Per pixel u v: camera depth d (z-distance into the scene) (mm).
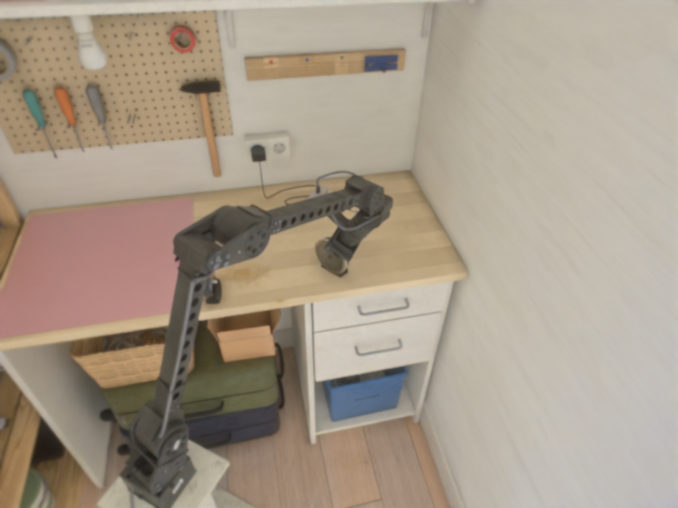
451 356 1589
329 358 1521
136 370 1500
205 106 1370
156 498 877
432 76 1442
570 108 863
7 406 1453
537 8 917
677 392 715
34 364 1371
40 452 1731
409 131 1630
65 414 1527
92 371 1452
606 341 850
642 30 692
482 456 1447
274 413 1836
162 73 1315
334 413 1860
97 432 1774
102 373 1471
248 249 784
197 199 1569
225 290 1286
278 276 1330
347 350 1514
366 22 1360
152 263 1349
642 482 809
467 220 1336
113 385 1534
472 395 1461
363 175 1698
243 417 1783
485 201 1220
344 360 1547
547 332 1026
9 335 1158
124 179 1510
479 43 1146
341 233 1212
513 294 1144
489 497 1436
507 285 1166
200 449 1010
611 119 771
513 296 1145
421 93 1545
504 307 1195
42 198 1490
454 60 1287
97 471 1725
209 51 1305
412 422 1991
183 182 1564
